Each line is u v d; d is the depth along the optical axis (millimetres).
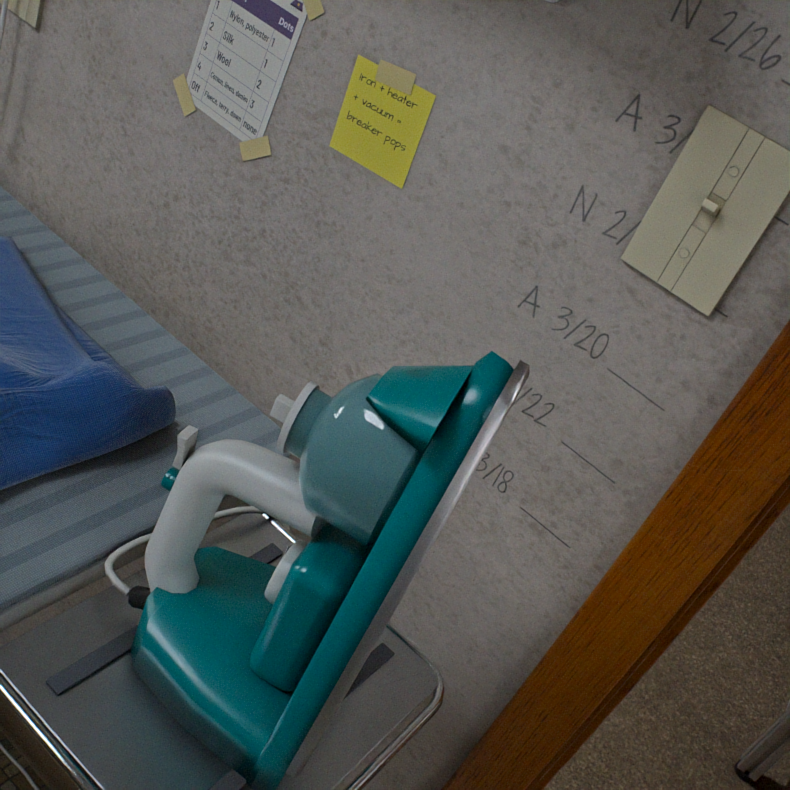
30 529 570
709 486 595
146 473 650
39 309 728
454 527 747
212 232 815
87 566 573
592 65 579
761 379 555
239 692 492
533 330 656
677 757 1835
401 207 692
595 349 632
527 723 739
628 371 622
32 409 593
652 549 631
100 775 477
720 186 548
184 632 510
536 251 638
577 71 585
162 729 513
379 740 563
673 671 2044
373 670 603
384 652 619
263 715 486
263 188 766
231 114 764
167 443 684
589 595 674
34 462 597
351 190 715
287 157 743
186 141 803
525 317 657
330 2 679
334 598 454
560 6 580
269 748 482
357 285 737
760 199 537
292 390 810
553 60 593
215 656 505
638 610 652
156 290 879
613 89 575
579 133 596
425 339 713
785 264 544
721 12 525
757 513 587
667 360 604
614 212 598
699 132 547
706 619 2245
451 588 766
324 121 712
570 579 695
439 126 655
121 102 838
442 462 411
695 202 560
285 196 755
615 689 698
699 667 2088
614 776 1735
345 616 438
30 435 595
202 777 499
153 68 803
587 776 1712
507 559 724
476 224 659
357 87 685
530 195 629
